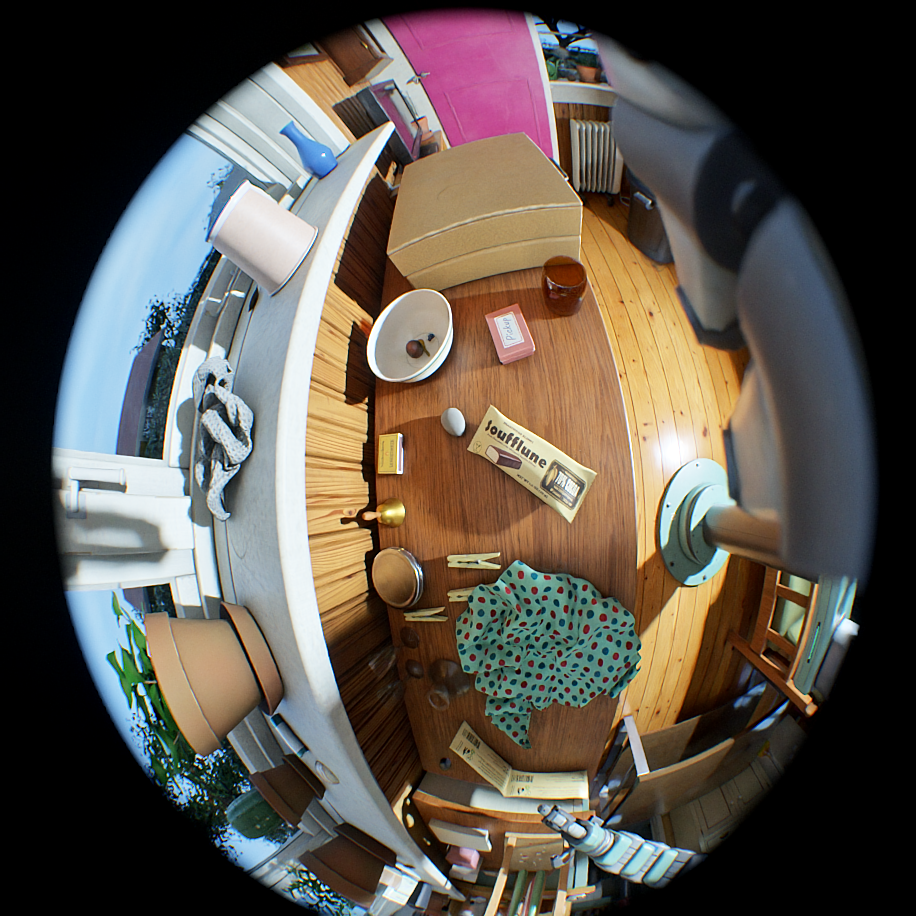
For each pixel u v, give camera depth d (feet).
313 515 0.860
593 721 0.787
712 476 2.326
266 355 0.440
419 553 1.117
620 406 0.868
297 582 0.384
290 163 0.488
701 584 2.336
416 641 1.105
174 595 0.368
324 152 0.450
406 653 1.121
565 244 0.792
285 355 0.399
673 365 2.643
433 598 1.085
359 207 1.018
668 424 2.689
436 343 1.122
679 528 2.475
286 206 0.645
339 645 0.859
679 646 2.343
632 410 2.887
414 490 1.138
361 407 1.221
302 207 0.591
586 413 0.915
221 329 0.541
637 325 2.840
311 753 0.379
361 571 1.115
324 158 0.484
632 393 2.888
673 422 2.660
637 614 2.690
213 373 0.372
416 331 1.147
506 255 0.898
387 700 1.057
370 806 0.306
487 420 1.011
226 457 0.394
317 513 0.883
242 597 0.455
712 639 2.089
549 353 0.971
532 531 0.965
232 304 0.562
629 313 2.879
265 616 0.401
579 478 0.882
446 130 1.411
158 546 0.298
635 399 2.872
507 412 1.020
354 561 1.065
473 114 1.144
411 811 0.836
